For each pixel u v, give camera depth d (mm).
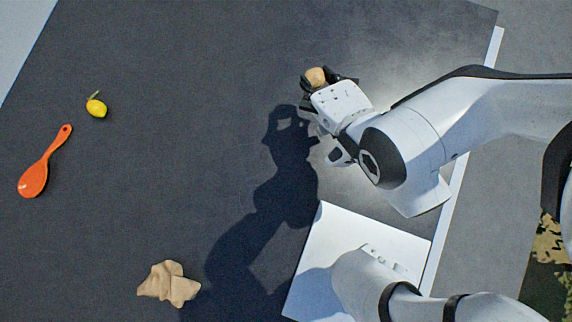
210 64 668
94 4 690
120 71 665
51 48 673
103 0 691
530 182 1333
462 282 1268
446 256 1284
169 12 687
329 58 670
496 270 1276
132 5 689
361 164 334
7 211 618
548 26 1448
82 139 641
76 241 609
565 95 173
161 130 644
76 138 641
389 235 601
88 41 676
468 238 1296
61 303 591
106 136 642
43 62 668
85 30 680
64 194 623
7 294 593
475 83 249
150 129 645
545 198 150
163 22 683
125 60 669
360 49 673
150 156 636
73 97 655
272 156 636
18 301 591
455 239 1295
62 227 613
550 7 1464
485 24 683
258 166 633
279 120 648
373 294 406
